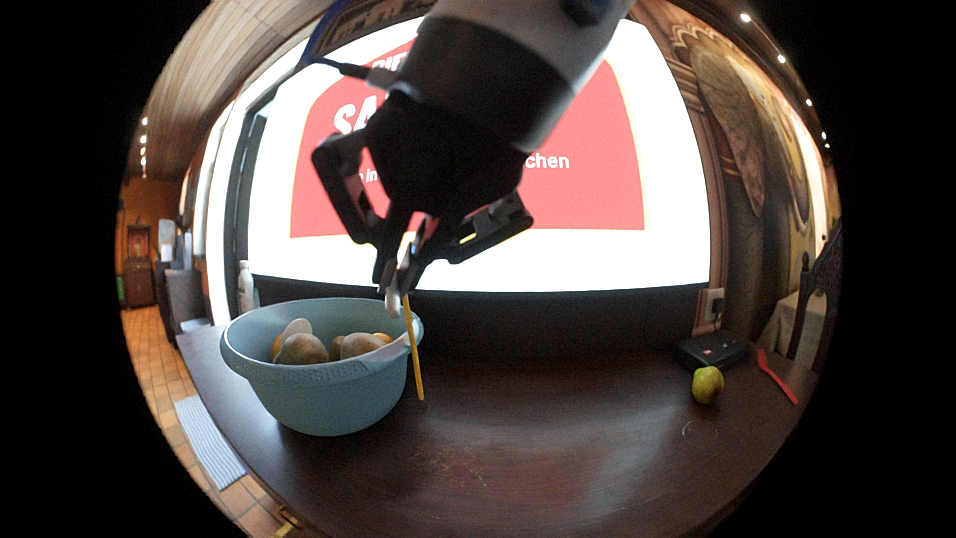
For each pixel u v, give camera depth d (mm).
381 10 462
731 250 355
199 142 941
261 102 861
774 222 294
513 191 117
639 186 350
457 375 379
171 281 446
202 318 718
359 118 433
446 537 75
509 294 391
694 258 331
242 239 1028
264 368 116
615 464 138
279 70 689
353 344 233
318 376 139
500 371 393
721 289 358
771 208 296
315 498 77
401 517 91
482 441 213
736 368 185
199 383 111
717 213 363
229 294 900
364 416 188
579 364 391
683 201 333
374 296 496
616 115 351
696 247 329
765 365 124
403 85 63
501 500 122
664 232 343
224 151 767
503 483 145
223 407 114
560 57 51
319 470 117
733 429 79
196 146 953
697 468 70
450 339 471
